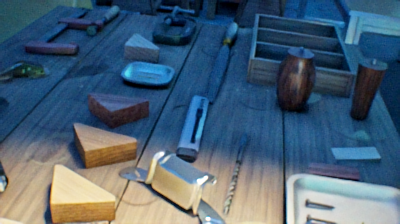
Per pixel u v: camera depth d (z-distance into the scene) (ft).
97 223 1.644
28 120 2.219
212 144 2.174
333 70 2.691
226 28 3.430
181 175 1.734
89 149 1.879
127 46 2.940
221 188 1.887
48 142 2.068
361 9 5.022
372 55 10.707
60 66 2.801
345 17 5.262
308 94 2.464
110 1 12.195
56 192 1.624
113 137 1.974
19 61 2.625
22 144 2.035
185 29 3.441
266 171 2.018
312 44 3.283
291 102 2.477
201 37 3.463
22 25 6.897
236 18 10.914
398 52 10.476
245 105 2.551
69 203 1.586
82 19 3.435
